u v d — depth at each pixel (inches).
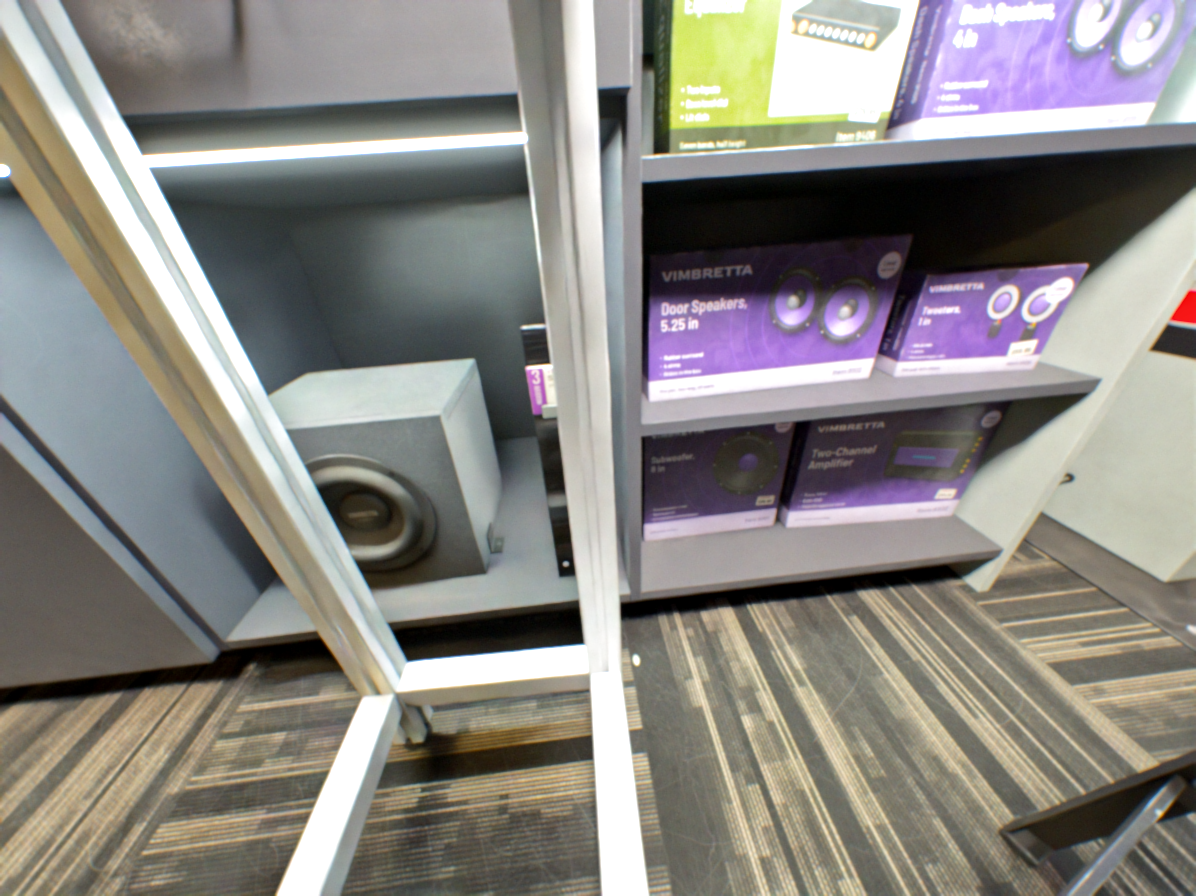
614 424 23.01
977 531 26.38
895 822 17.07
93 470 17.33
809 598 27.28
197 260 23.35
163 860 17.53
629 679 23.20
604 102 12.14
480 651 25.39
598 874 16.28
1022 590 26.73
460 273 34.22
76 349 17.15
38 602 18.93
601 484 12.69
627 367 16.46
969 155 14.09
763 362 20.24
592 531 14.05
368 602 16.42
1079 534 30.50
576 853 16.87
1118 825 13.35
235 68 10.45
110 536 18.06
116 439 18.32
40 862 17.74
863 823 17.11
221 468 11.51
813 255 17.87
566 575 25.19
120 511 18.19
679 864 16.38
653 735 20.58
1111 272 18.84
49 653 20.72
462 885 16.25
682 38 13.34
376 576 25.00
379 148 13.20
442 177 21.51
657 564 25.66
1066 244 20.40
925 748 19.32
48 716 23.52
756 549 26.25
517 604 23.61
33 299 15.92
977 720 20.22
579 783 19.00
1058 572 27.82
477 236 32.93
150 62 10.25
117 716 23.25
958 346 20.46
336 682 24.20
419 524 22.78
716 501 26.51
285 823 18.39
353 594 15.80
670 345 19.15
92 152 8.07
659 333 18.78
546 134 8.09
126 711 23.48
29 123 7.51
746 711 21.29
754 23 13.43
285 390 24.95
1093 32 14.56
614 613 16.02
